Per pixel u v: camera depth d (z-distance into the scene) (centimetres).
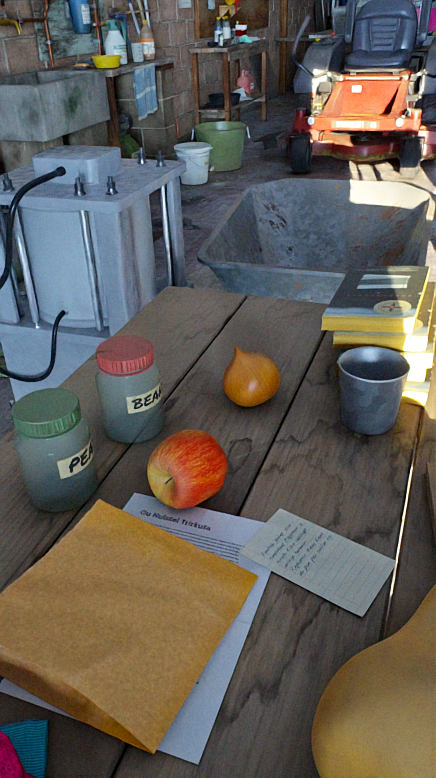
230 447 73.0
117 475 69.5
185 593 52.8
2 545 61.0
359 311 77.4
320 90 485.5
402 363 73.6
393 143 505.6
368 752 35.0
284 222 230.7
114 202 140.8
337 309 79.0
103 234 147.7
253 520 62.4
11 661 47.5
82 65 396.6
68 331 165.8
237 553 58.8
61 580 51.4
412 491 65.4
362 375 77.3
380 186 226.0
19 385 182.0
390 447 71.9
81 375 88.5
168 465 60.3
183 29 593.7
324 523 62.0
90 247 153.4
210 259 177.0
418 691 36.3
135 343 72.1
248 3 728.8
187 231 390.8
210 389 84.1
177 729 44.8
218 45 614.0
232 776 42.1
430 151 498.0
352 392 71.6
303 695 46.8
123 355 69.7
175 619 50.5
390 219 221.0
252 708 46.1
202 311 105.2
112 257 150.1
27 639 45.8
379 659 38.9
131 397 70.5
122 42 410.1
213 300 108.9
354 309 78.2
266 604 53.9
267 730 44.7
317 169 517.3
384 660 38.7
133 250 163.4
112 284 154.2
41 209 151.8
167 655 47.7
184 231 391.1
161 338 97.3
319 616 52.7
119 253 149.3
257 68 767.0
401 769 34.0
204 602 52.5
